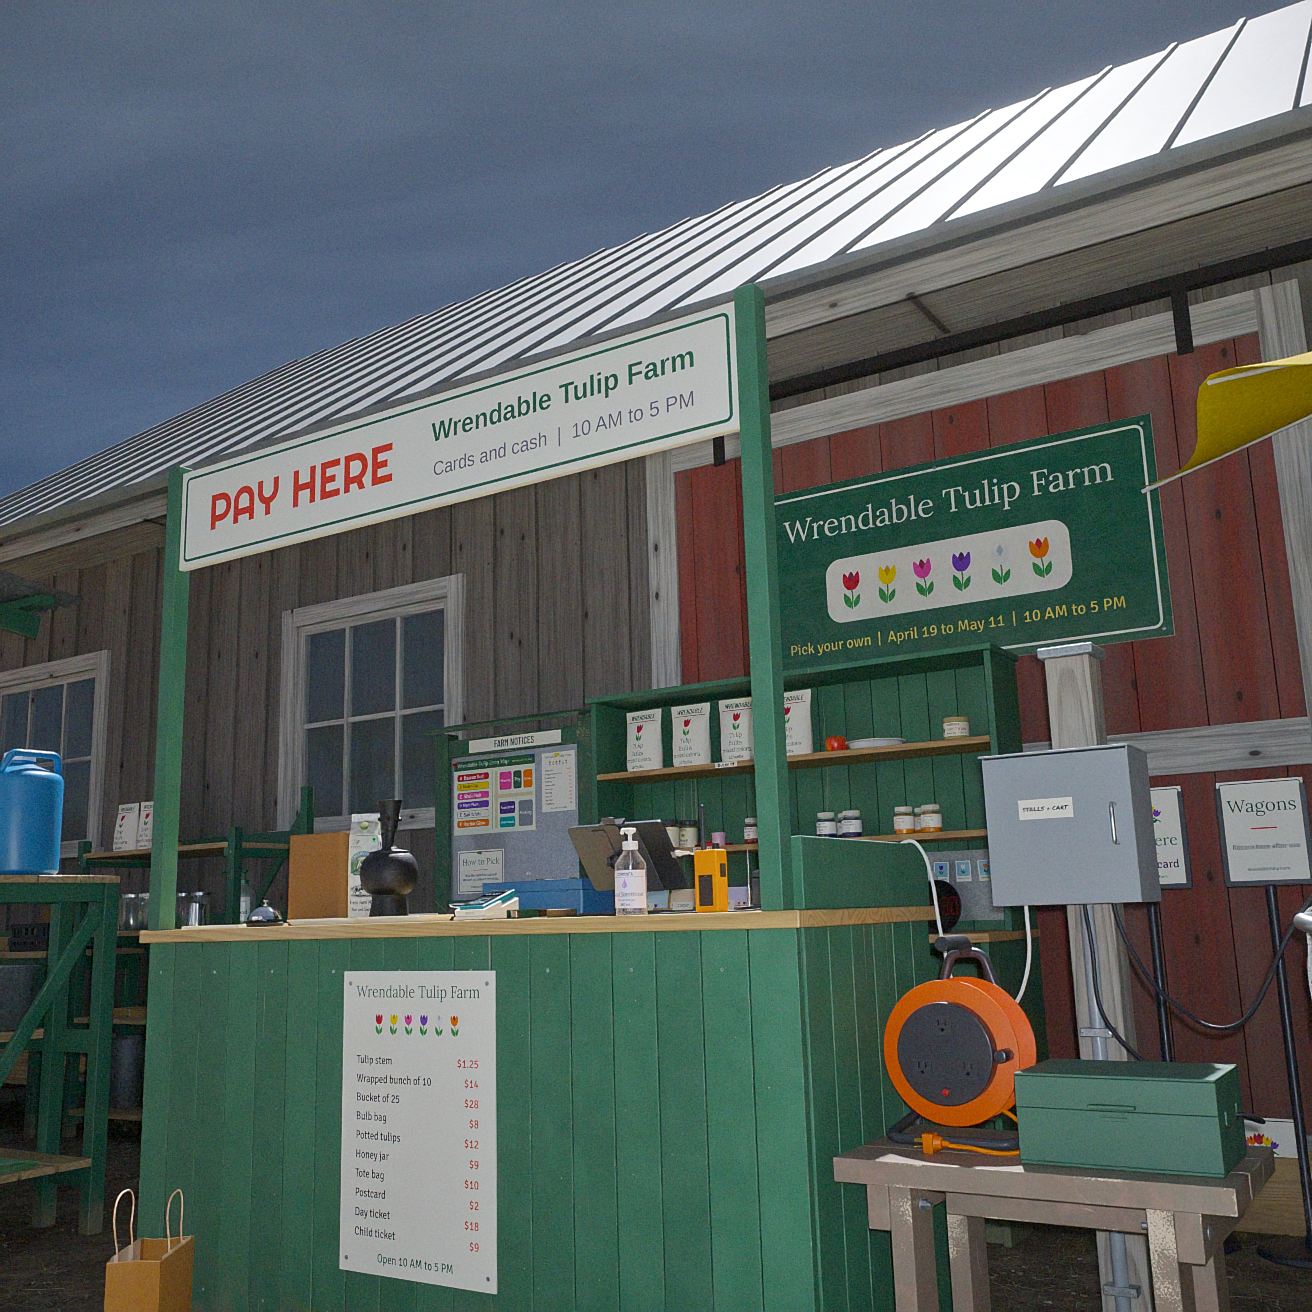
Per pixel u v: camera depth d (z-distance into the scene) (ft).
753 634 7.748
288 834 19.503
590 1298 7.746
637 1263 7.611
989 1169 6.541
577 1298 7.794
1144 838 7.769
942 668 13.920
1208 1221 6.138
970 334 15.247
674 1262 7.483
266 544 10.317
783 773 7.598
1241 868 11.494
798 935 7.396
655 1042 7.766
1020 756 8.053
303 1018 9.364
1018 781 7.991
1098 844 7.678
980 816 13.575
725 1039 7.519
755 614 7.761
